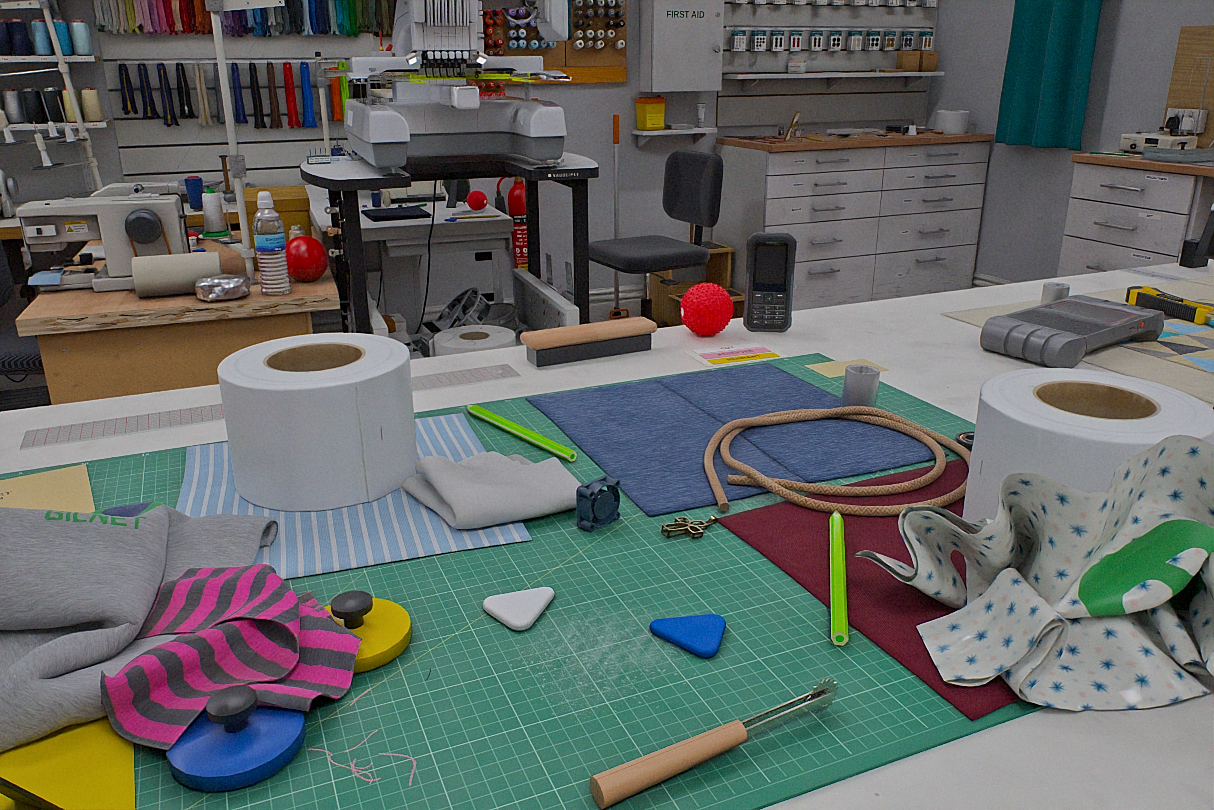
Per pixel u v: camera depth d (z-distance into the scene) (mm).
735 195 4467
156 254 2396
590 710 516
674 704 520
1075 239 3708
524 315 3133
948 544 616
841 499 757
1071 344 1061
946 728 500
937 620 581
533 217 2962
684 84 4271
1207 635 541
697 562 667
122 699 488
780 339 1204
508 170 2607
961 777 470
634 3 4216
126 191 2441
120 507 687
